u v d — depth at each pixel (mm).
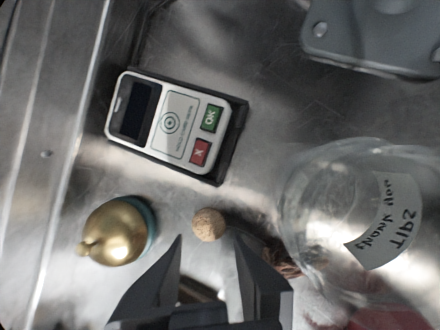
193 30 214
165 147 184
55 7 154
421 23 162
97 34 194
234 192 210
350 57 174
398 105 175
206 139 175
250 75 202
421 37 162
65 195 209
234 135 200
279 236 201
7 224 175
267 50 198
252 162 205
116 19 195
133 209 212
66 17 163
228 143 202
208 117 170
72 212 224
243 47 203
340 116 185
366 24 170
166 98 182
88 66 193
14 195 172
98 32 194
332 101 186
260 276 116
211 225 201
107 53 198
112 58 205
